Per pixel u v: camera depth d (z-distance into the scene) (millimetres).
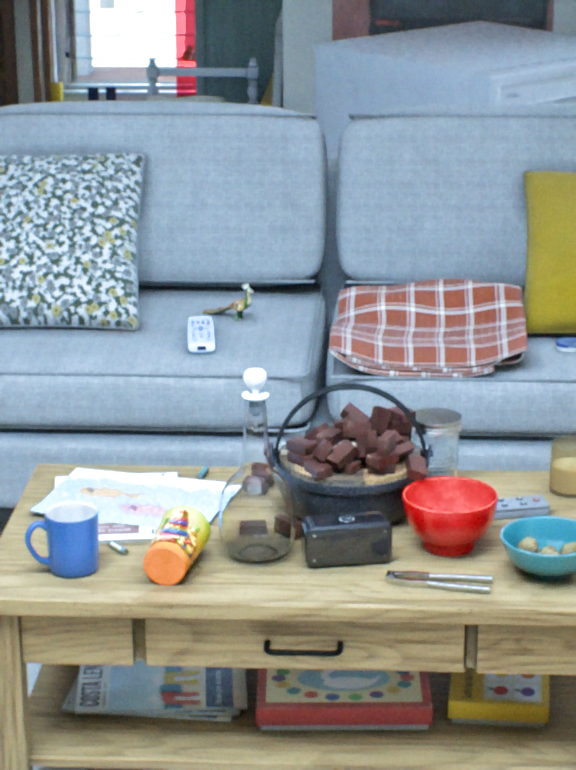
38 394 3756
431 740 2987
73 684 3161
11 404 3767
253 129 4159
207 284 4220
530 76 4488
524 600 2796
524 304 3929
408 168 4137
